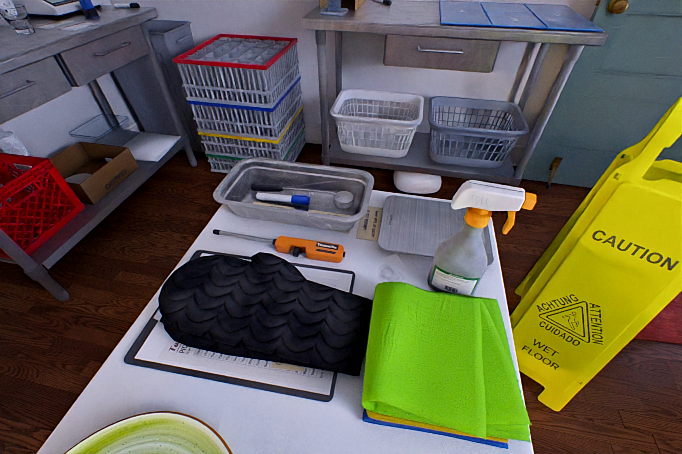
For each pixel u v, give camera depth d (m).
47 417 1.082
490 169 1.788
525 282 1.345
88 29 1.281
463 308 0.499
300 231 0.676
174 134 2.219
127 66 1.918
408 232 0.649
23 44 1.129
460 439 0.408
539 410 1.099
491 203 0.423
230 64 1.580
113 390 0.450
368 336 0.461
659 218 0.717
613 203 0.758
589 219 0.808
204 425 0.400
